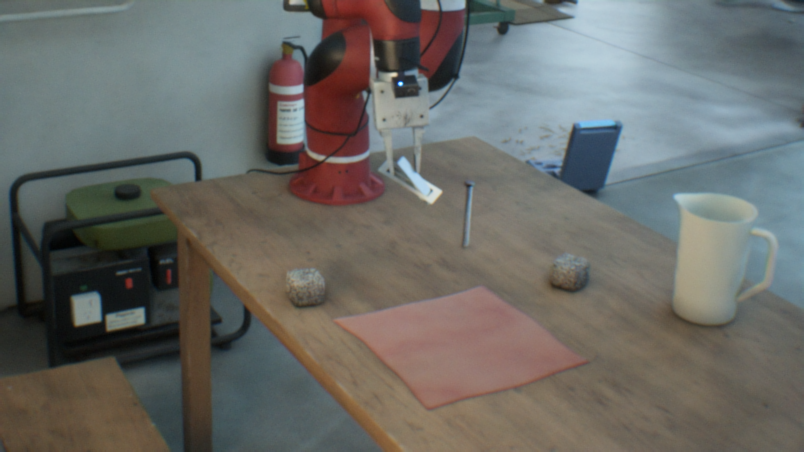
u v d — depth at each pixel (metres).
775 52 6.706
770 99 5.708
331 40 2.205
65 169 3.174
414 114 1.902
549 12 7.524
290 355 3.114
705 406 1.569
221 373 3.006
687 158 4.795
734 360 1.698
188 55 3.375
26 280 3.291
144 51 3.301
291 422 2.785
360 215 2.250
